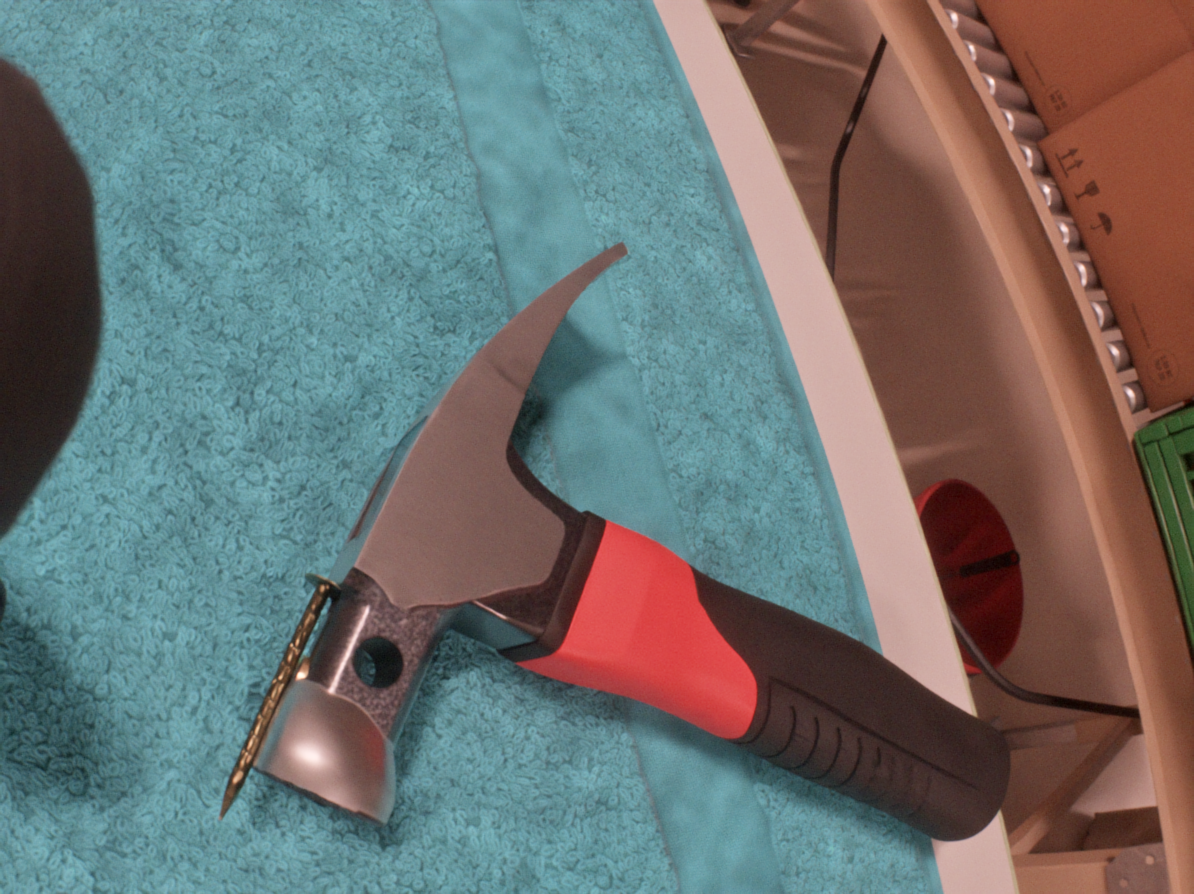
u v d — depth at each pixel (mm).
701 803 181
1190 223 736
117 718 126
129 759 125
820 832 195
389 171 187
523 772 162
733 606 168
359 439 165
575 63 230
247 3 179
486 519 148
